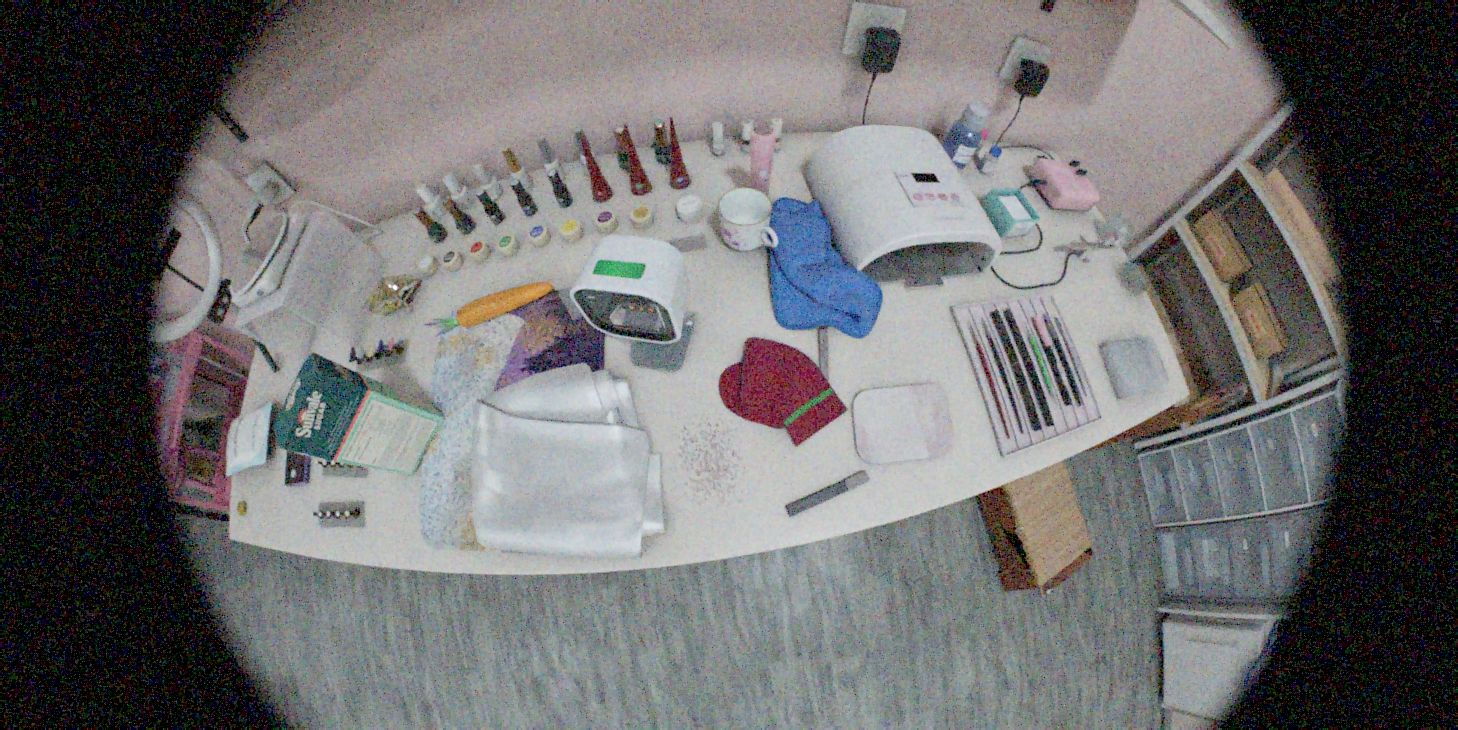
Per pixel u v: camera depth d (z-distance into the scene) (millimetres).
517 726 729
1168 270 1108
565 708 778
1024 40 391
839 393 401
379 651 745
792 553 1006
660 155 512
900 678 851
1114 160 647
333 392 223
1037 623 891
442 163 455
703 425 384
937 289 458
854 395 401
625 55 398
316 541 288
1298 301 498
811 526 348
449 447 356
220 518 499
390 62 278
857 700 827
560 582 939
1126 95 460
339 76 251
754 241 443
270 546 266
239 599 625
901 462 374
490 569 312
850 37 409
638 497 339
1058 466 896
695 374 404
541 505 321
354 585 826
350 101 291
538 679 808
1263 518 500
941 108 541
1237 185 666
